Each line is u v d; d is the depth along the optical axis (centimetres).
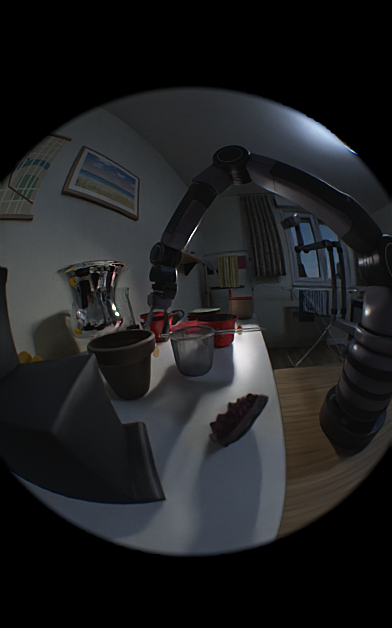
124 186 55.1
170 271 32.6
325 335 166.4
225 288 162.2
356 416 10.1
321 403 24.2
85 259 46.5
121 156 45.1
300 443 16.6
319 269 164.9
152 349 21.0
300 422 21.9
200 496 6.0
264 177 15.5
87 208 40.9
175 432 14.4
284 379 39.7
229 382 23.9
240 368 28.0
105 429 7.5
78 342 45.0
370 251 9.1
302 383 34.9
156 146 69.2
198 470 9.0
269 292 197.3
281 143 46.0
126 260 69.5
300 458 13.3
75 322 25.6
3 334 5.2
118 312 32.8
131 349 17.6
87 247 46.3
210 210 197.4
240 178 20.0
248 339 43.9
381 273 7.7
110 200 49.6
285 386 36.2
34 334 28.1
